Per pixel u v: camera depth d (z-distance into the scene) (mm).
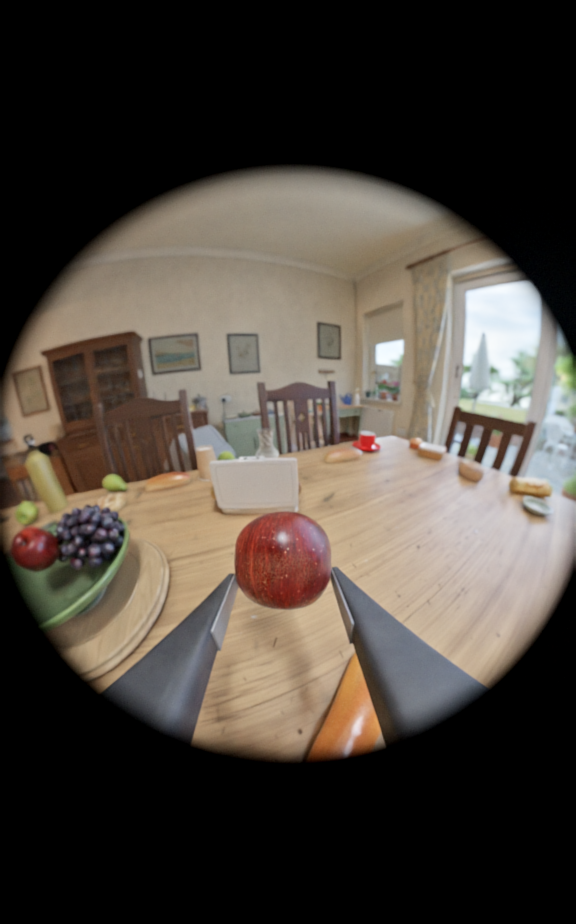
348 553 356
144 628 193
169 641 62
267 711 131
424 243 1339
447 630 189
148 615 210
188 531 424
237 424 2156
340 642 205
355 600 87
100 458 1646
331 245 1694
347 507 501
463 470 599
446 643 173
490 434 715
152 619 209
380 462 777
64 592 186
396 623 68
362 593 92
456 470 666
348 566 327
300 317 2418
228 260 1775
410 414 2332
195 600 264
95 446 1581
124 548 227
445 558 308
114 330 1589
